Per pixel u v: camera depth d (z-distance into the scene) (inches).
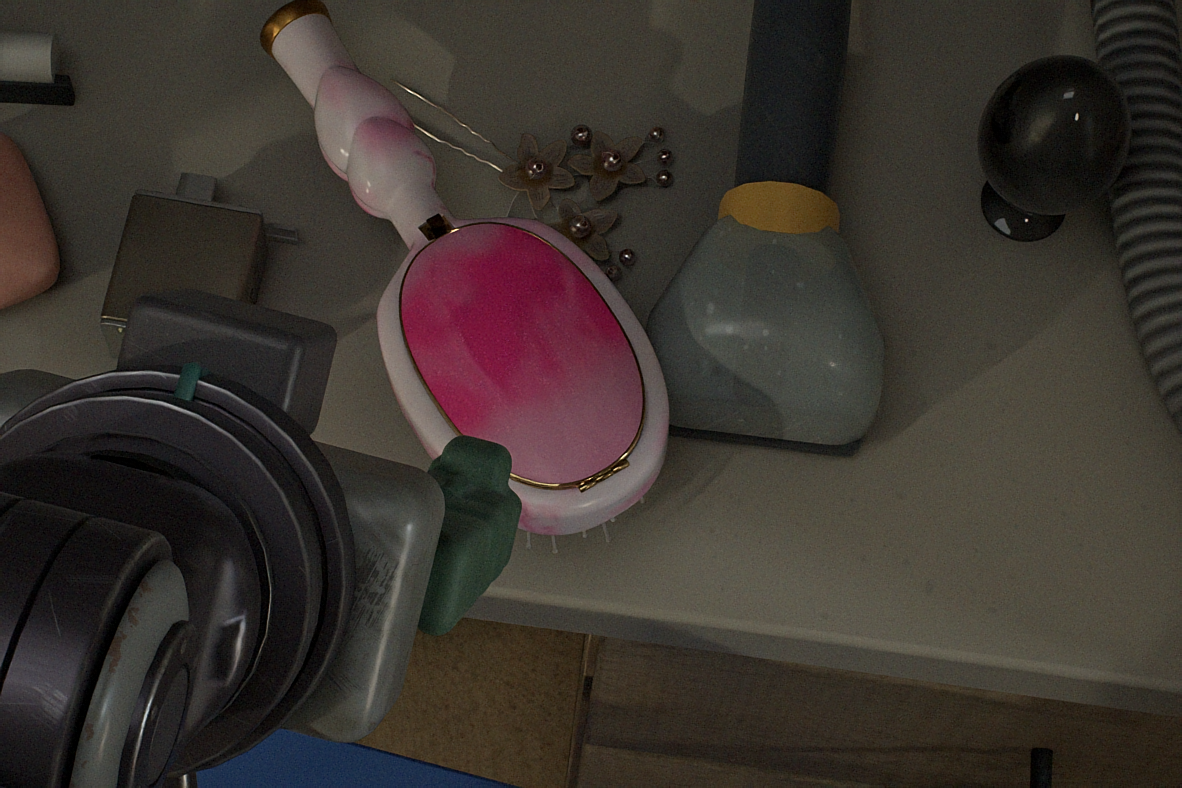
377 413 32.52
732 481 32.35
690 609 31.63
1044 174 31.55
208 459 15.64
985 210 33.99
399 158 31.78
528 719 49.60
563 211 33.55
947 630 31.67
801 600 31.75
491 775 49.12
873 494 32.37
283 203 33.68
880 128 34.55
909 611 31.75
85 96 34.20
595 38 34.93
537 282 30.74
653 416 30.19
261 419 16.19
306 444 16.41
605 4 35.16
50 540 12.53
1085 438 32.81
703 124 34.45
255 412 16.19
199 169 33.83
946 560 32.05
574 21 35.02
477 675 49.92
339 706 16.69
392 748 49.25
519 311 30.49
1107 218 34.13
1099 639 31.72
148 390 16.27
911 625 31.68
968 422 32.83
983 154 32.25
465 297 30.64
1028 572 32.03
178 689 12.93
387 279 33.30
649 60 34.82
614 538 31.97
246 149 33.99
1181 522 32.40
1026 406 32.96
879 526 32.19
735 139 34.38
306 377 16.95
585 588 31.68
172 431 15.64
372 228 33.59
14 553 12.40
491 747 49.34
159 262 31.98
